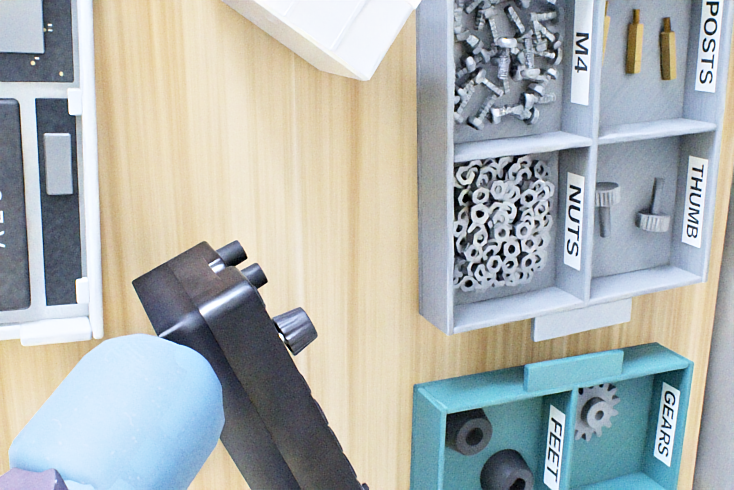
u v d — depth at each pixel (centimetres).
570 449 36.6
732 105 38.5
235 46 28.9
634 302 39.4
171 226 29.6
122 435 9.5
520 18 32.5
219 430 10.6
